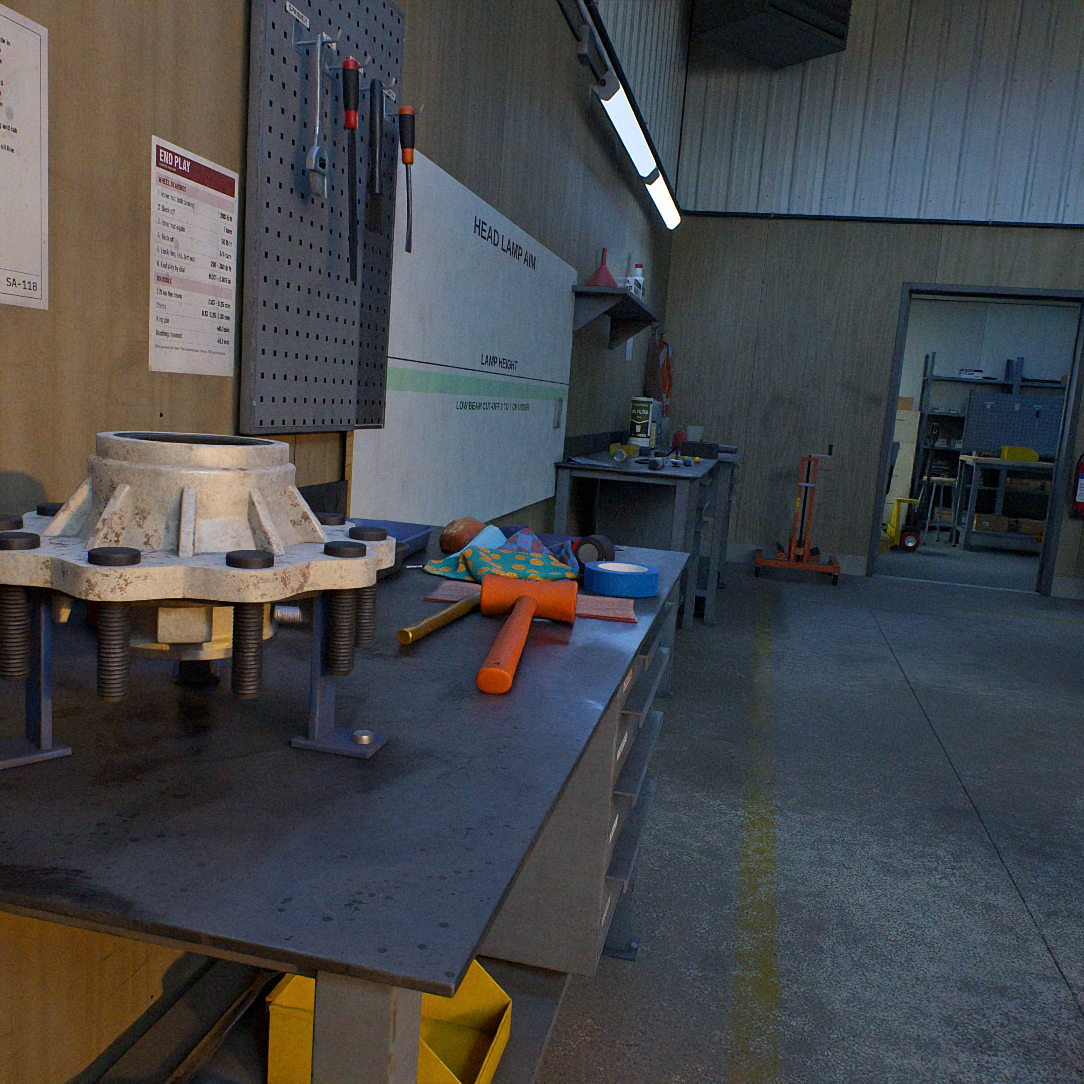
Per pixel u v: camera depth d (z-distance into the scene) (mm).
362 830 643
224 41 1426
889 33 6804
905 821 2843
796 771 3176
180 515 718
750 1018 1861
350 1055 549
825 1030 1842
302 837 627
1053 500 7036
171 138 1330
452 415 2521
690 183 7229
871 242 6991
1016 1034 1875
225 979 1551
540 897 1520
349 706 887
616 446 4553
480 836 648
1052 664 4943
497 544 1744
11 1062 1215
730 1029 1823
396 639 1135
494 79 2691
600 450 4925
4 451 1097
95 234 1204
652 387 6603
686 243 7274
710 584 5208
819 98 6958
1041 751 3568
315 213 1674
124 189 1247
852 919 2260
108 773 702
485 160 2690
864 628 5457
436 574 1551
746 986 1963
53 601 727
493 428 2914
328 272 1746
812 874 2468
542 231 3403
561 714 911
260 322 1534
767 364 7261
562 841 1499
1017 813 2967
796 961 2068
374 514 2077
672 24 6100
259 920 528
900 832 2763
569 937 1518
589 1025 1803
